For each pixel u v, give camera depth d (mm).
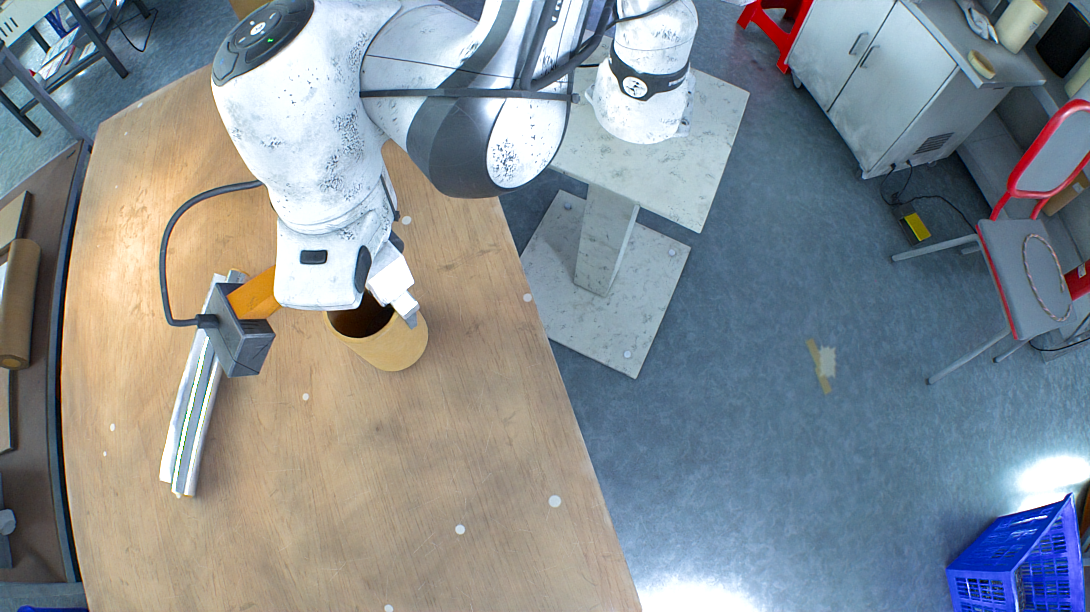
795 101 1706
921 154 1408
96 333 573
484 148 241
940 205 1542
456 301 588
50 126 1835
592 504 503
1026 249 970
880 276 1426
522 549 485
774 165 1582
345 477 512
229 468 510
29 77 1114
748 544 1143
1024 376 1271
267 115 223
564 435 531
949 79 960
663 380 1315
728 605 1083
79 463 497
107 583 435
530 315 581
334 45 233
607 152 738
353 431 531
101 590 429
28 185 1456
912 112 1150
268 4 221
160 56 1936
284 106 224
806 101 1709
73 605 979
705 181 720
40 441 1043
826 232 1485
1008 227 995
